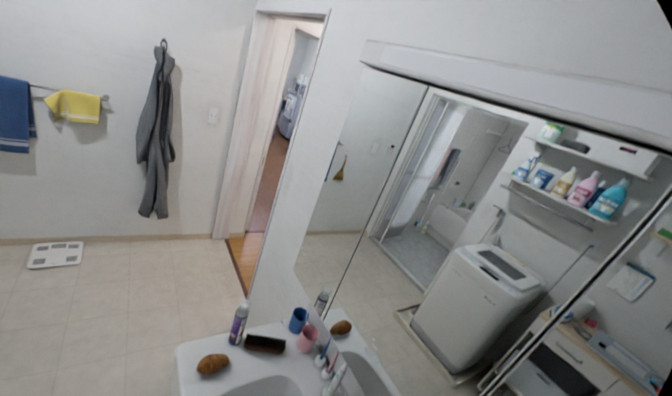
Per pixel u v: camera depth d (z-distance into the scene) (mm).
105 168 2047
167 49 1869
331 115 1181
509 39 625
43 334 1581
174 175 2312
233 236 2908
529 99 425
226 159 2440
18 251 1980
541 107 414
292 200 1436
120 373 1538
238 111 2270
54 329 1622
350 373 1001
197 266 2407
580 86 377
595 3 507
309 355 1108
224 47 2021
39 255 1977
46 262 1947
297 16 1667
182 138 2197
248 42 2078
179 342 1790
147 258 2303
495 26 650
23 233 2008
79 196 2058
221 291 2258
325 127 1214
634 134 336
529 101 426
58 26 1582
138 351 1665
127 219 2309
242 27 2011
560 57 548
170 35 1840
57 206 2024
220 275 2404
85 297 1847
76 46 1658
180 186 2383
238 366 981
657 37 439
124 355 1622
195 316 1987
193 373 914
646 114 326
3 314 1600
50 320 1657
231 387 915
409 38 855
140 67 1849
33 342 1531
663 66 434
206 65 2024
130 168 2127
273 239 1607
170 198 2394
